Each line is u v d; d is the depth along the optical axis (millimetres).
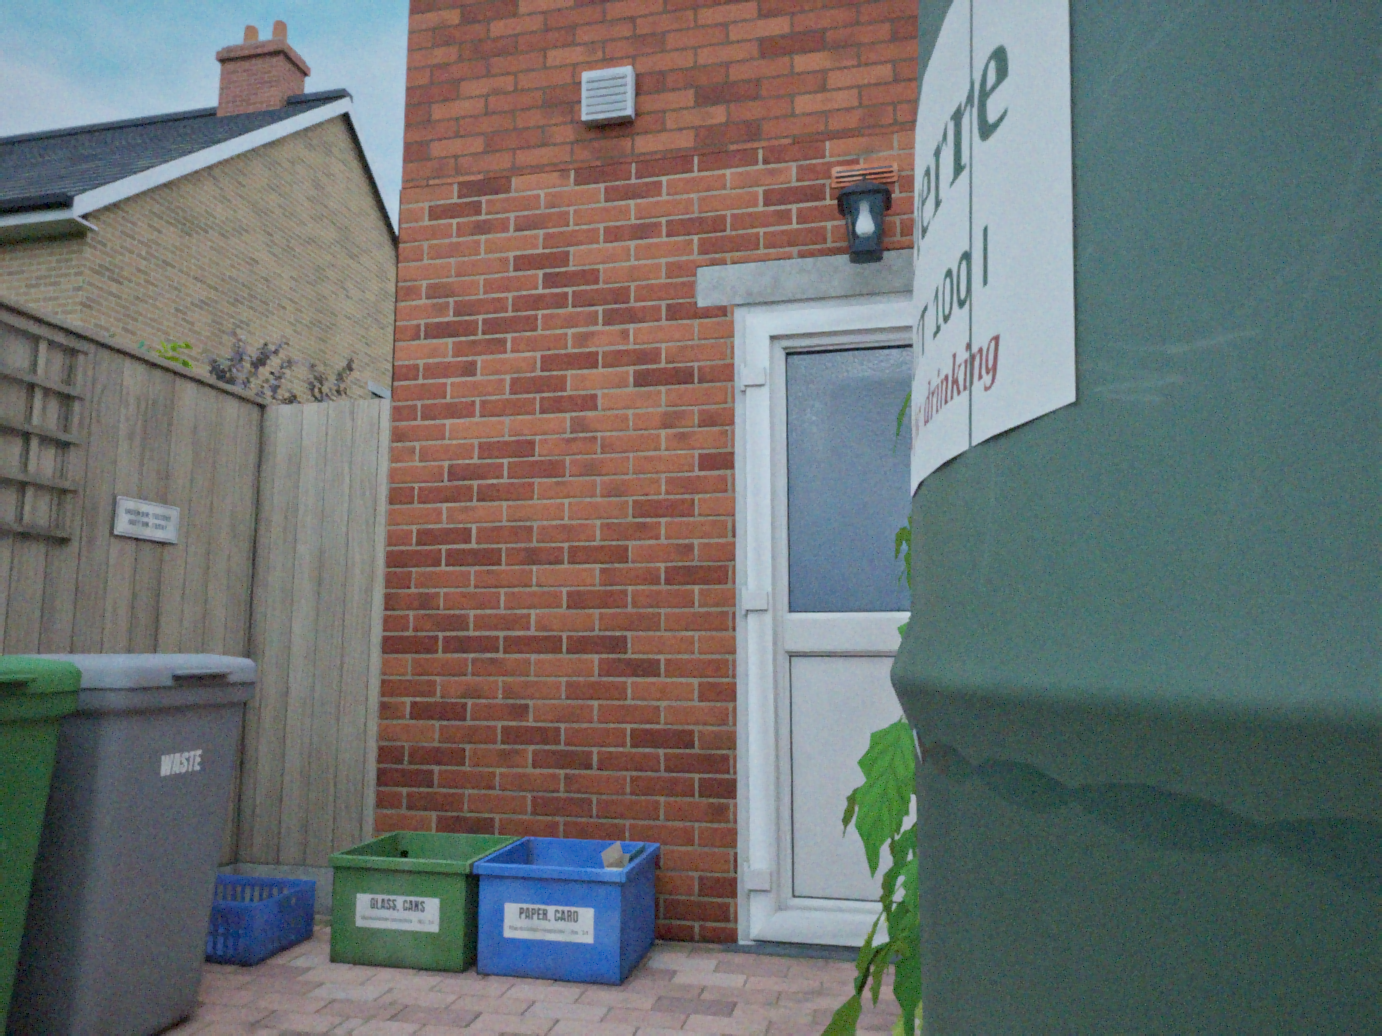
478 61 3513
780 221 3178
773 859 2917
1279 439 115
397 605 3306
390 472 3378
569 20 3450
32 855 1850
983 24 186
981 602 172
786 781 2962
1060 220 154
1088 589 141
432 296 3431
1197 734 117
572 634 3156
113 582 2833
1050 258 156
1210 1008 118
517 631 3200
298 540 3427
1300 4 118
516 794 3128
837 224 3133
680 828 2994
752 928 2905
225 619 3307
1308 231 114
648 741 3051
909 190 3092
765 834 2932
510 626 3207
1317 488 110
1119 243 141
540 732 3135
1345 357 109
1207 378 124
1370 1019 102
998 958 163
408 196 3507
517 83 3464
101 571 2791
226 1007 2398
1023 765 154
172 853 2213
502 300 3368
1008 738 156
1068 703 137
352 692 3302
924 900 217
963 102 194
